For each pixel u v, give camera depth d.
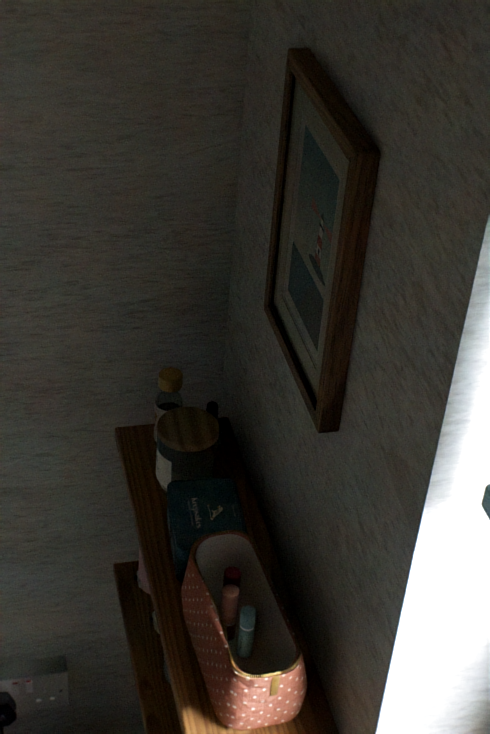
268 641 1.335
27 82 1.363
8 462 1.686
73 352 1.599
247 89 1.416
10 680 1.905
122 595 1.731
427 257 0.920
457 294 0.870
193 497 1.443
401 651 1.075
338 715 1.260
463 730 1.172
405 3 0.924
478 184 0.822
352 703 1.208
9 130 1.392
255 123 1.392
